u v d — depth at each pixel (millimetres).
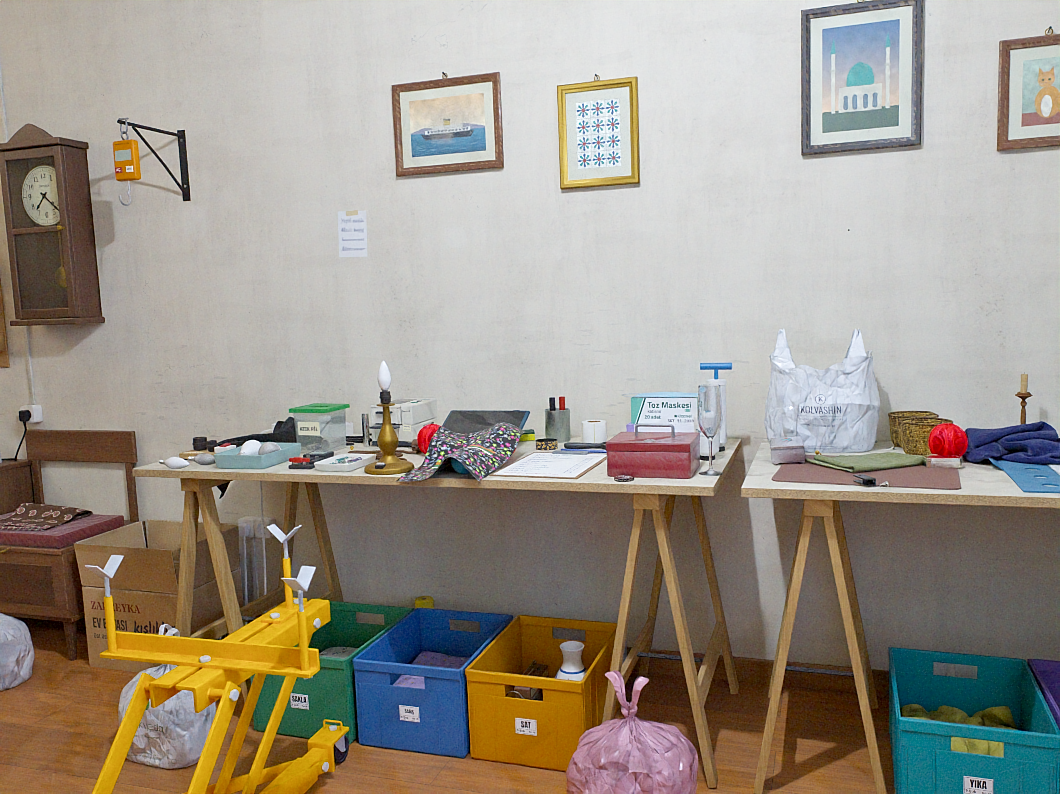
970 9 2346
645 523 2788
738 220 2592
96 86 3248
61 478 3520
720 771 2239
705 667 2320
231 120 3087
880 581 2586
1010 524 2460
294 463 2441
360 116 2932
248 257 3131
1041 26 2300
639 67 2631
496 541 2957
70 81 3282
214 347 3220
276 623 2055
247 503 3255
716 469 2212
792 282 2565
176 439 3322
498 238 2831
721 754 2320
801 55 2469
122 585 2970
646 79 2628
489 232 2838
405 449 2691
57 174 3194
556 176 2748
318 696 2455
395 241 2945
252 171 3085
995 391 2433
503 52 2755
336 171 2983
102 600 3009
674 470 2118
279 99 3019
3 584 3139
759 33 2515
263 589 3277
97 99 3253
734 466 2680
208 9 3065
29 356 3486
